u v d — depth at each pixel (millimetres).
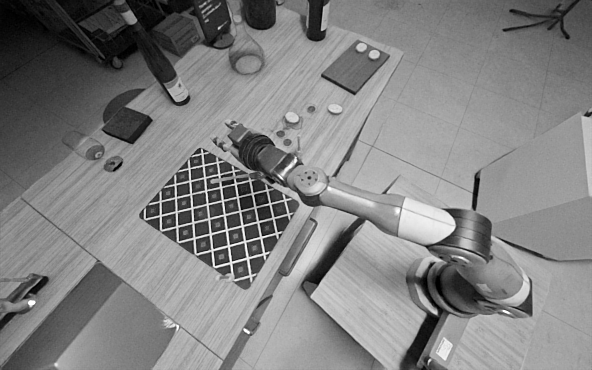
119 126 774
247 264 615
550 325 1364
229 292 589
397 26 2553
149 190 709
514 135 1936
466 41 2444
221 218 668
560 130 1162
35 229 659
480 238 246
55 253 631
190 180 719
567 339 1335
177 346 542
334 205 302
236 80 904
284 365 1287
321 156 758
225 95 871
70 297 601
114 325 702
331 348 1319
